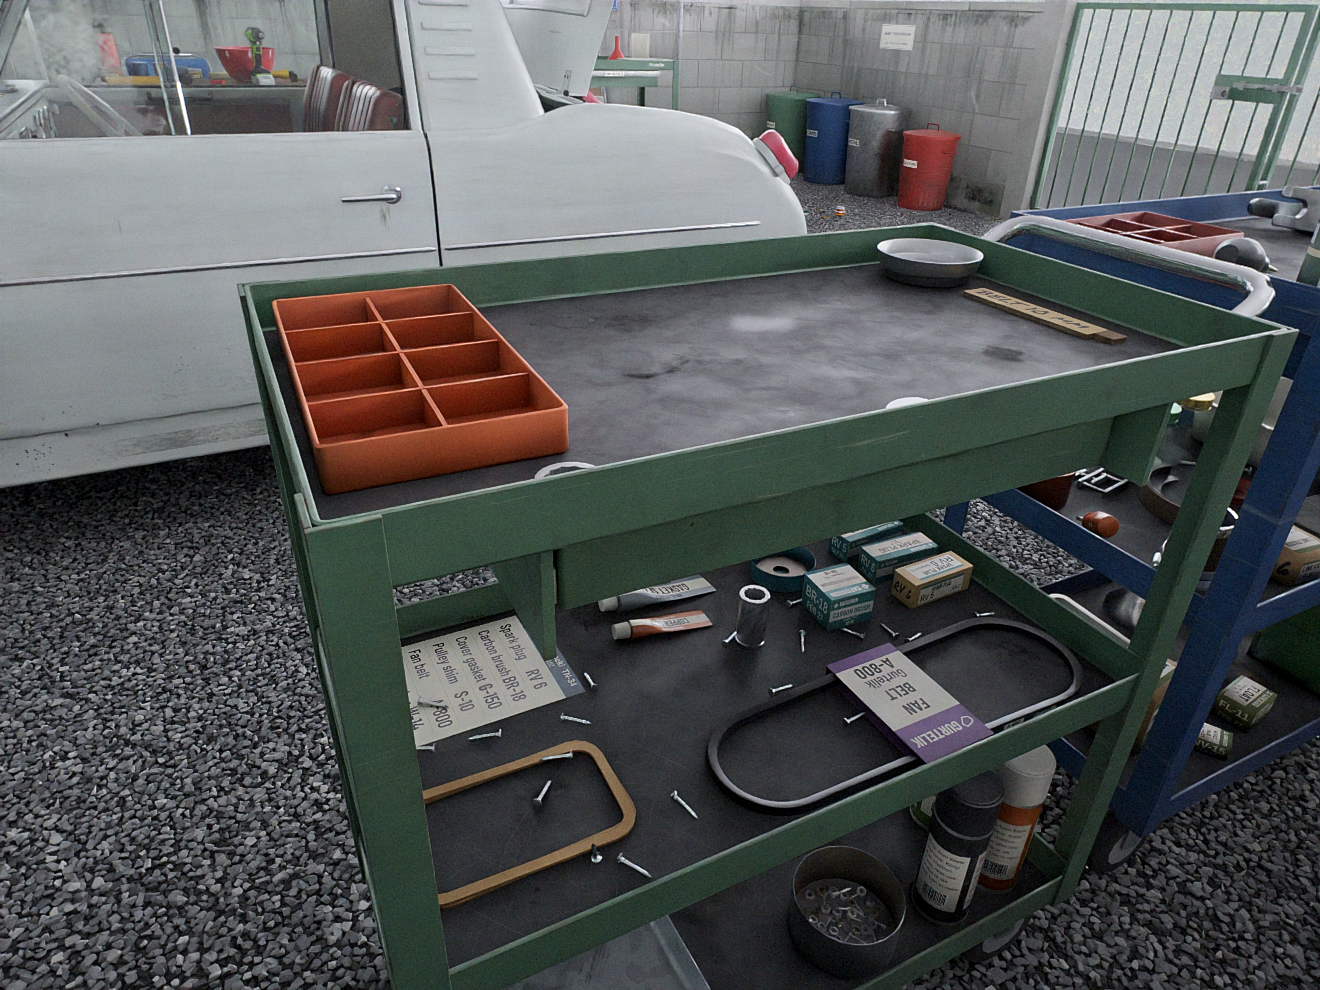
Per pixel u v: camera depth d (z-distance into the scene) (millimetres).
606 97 6426
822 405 627
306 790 1328
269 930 1132
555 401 547
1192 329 766
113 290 1636
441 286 756
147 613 1695
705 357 707
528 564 488
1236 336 734
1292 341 699
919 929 988
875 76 6226
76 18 1501
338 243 1781
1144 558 1121
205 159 1619
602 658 913
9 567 1815
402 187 1791
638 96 4823
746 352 721
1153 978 1110
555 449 540
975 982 1102
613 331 757
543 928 642
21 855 1214
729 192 2146
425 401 554
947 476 642
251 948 1110
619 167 1990
